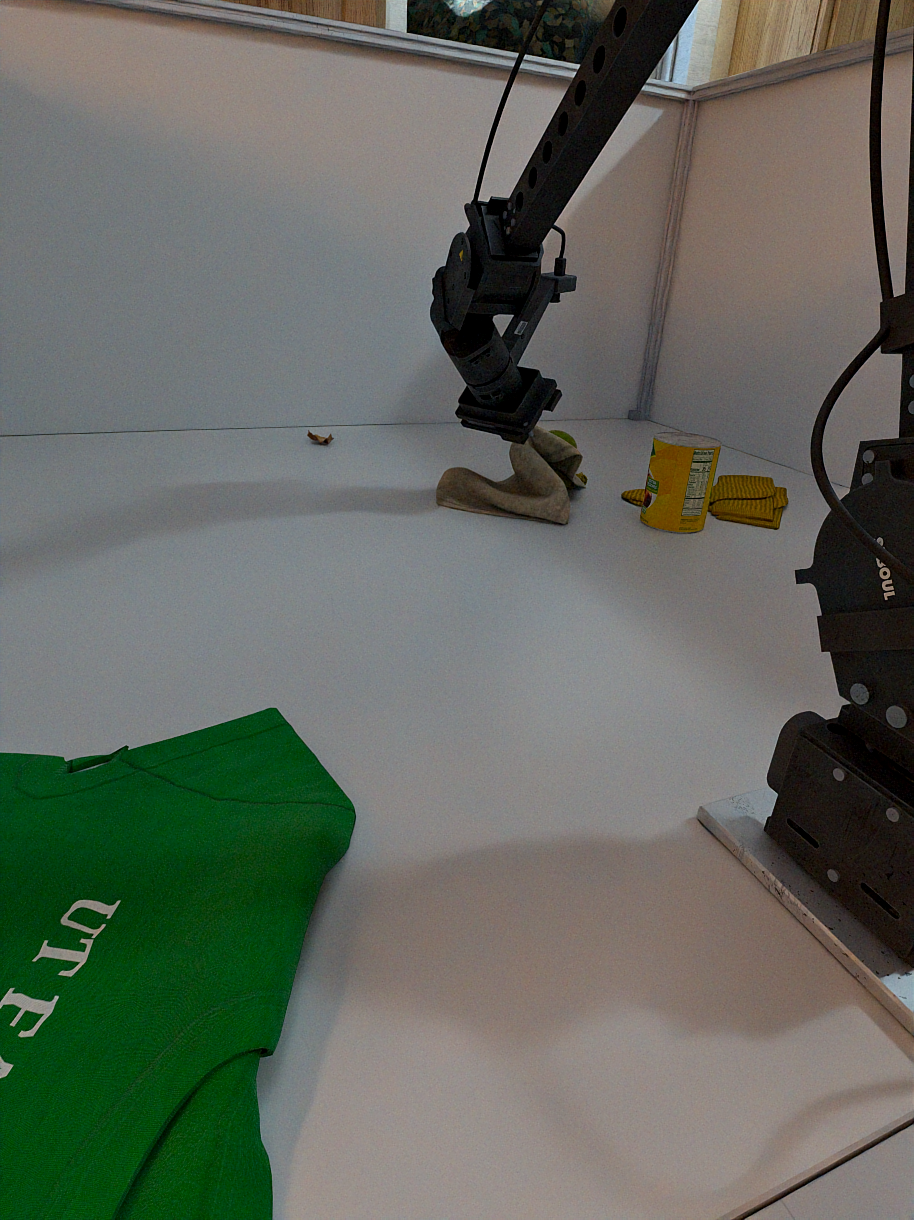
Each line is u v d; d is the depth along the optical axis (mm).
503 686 503
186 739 421
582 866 353
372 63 1051
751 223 1172
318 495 885
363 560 700
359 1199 221
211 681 488
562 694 497
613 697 497
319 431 1215
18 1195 212
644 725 468
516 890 337
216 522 777
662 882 347
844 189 1010
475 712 471
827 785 326
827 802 327
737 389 1247
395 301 1211
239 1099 230
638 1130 244
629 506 915
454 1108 247
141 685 478
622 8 453
